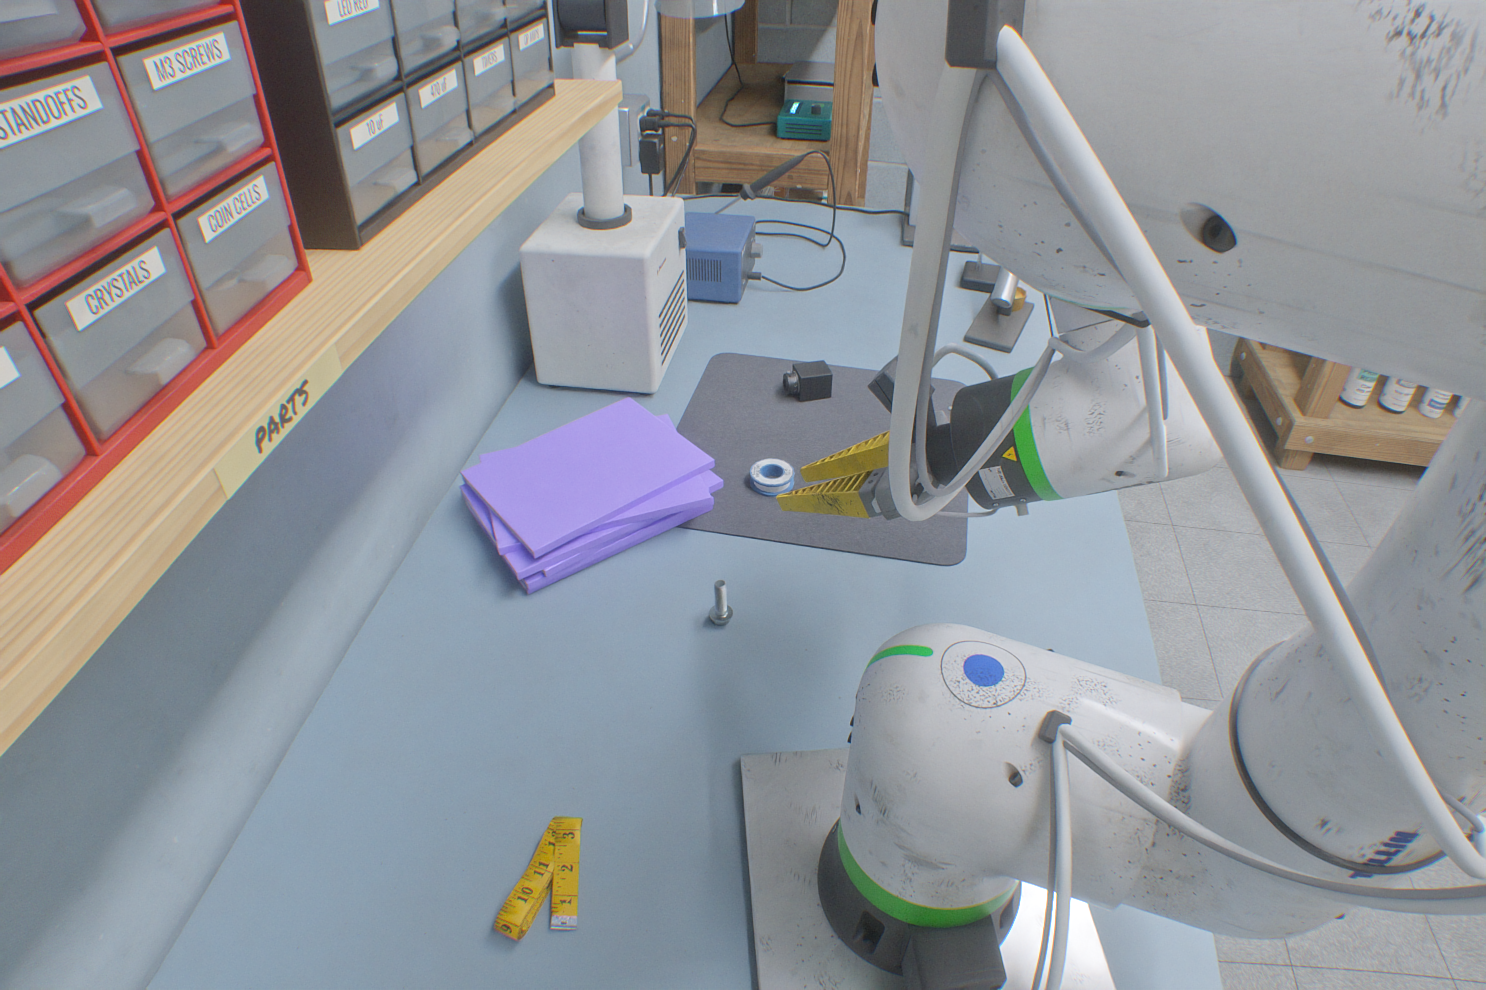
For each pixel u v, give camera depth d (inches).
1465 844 8.32
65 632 9.44
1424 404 96.26
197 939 23.19
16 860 18.36
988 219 8.02
